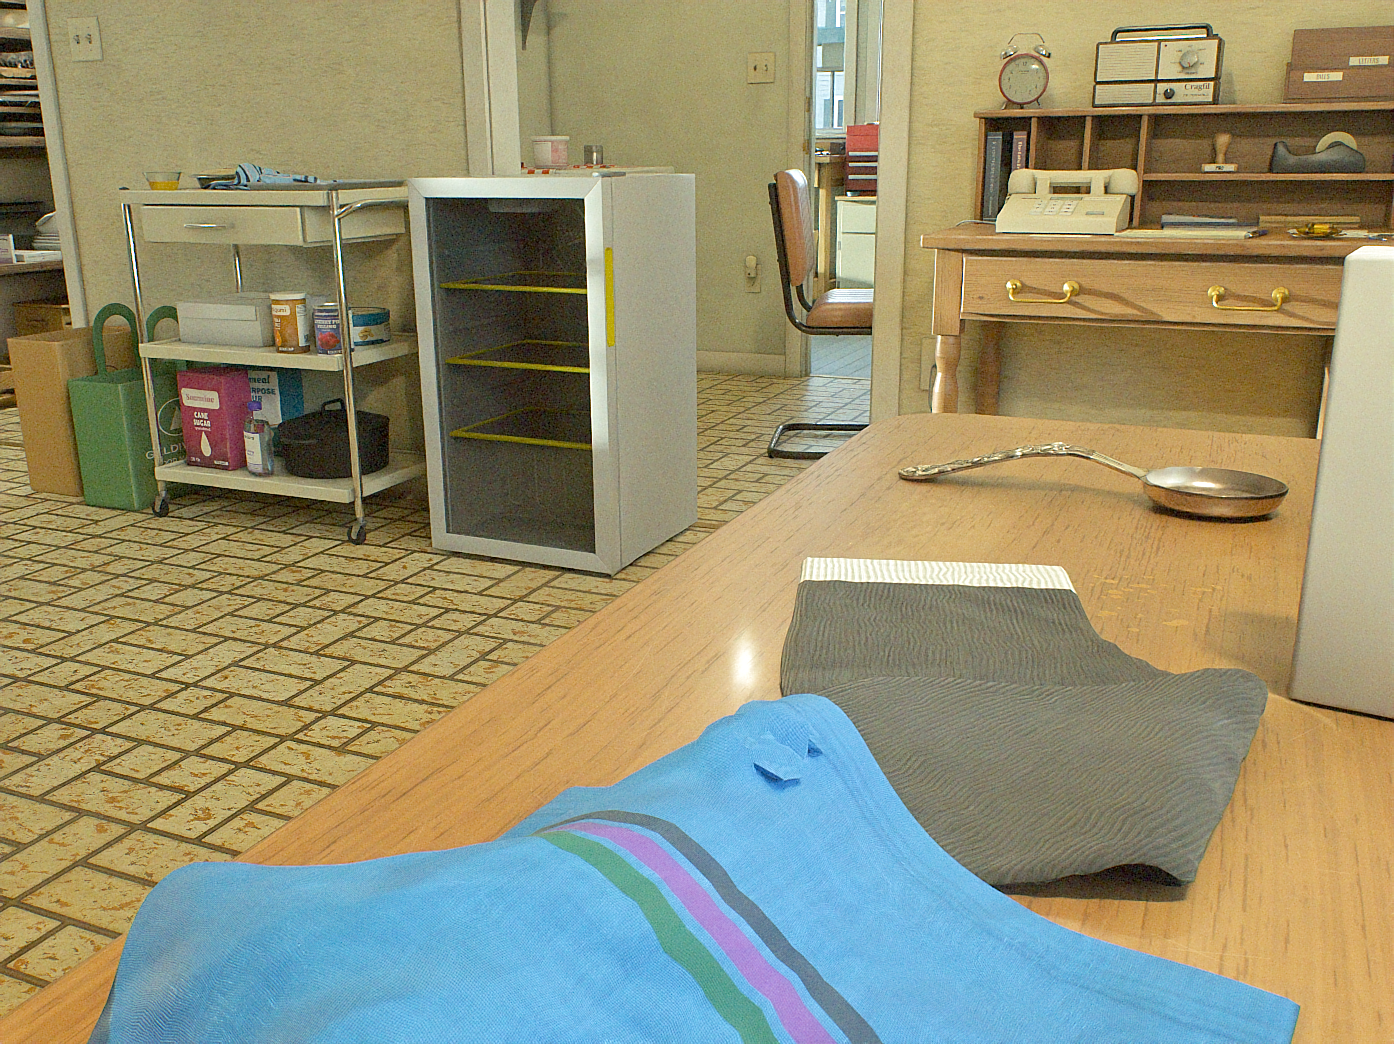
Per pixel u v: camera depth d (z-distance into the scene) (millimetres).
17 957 1491
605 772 324
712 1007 196
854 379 5209
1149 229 2300
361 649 2411
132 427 3322
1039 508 557
